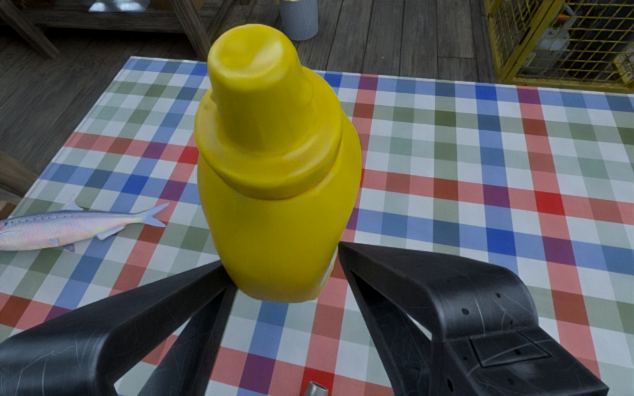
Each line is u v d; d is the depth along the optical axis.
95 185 0.414
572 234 0.332
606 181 0.360
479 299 0.052
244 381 0.285
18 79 1.857
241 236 0.087
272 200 0.080
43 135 1.600
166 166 0.421
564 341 0.282
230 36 0.056
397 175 0.386
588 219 0.339
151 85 0.511
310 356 0.292
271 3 2.072
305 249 0.088
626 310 0.291
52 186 0.419
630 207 0.342
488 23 1.716
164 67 0.533
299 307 0.315
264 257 0.088
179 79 0.513
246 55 0.057
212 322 0.094
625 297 0.297
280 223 0.083
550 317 0.293
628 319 0.287
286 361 0.291
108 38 2.008
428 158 0.395
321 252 0.090
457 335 0.051
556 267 0.316
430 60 1.663
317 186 0.081
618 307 0.293
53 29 2.115
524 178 0.370
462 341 0.050
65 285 0.346
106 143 0.452
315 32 1.845
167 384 0.077
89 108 1.675
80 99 1.719
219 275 0.100
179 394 0.075
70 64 1.896
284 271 0.090
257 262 0.089
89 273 0.351
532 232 0.336
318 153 0.070
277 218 0.082
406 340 0.084
